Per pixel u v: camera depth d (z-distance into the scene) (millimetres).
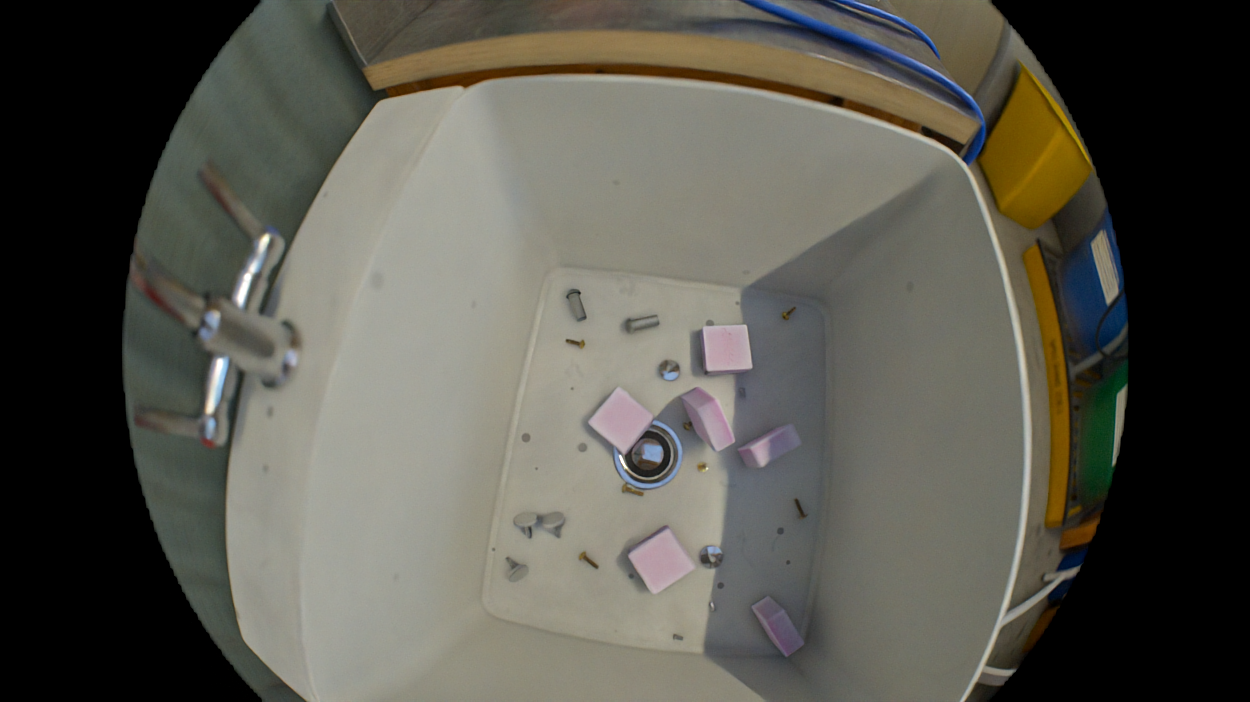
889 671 214
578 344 520
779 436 416
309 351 207
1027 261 1116
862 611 298
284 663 132
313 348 208
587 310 545
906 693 174
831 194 342
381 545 247
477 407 402
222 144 148
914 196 306
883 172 296
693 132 311
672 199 399
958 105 214
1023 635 581
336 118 268
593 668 333
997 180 1183
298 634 145
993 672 274
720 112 286
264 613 146
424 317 295
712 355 487
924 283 311
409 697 202
